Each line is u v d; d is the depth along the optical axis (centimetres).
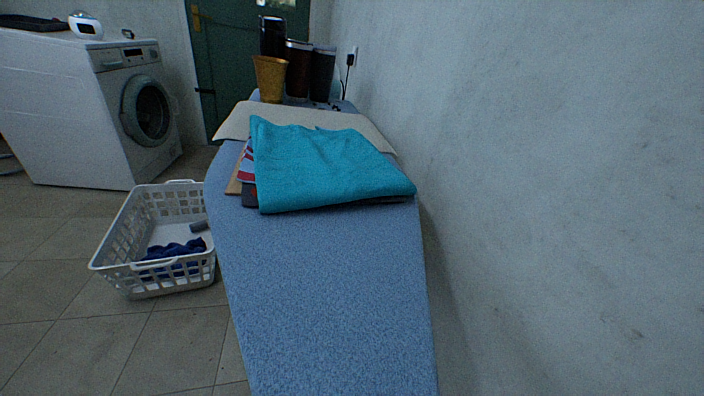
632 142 21.0
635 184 20.8
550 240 27.3
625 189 21.4
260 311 21.4
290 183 33.9
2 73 113.8
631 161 21.1
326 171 37.2
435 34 50.6
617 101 22.1
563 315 25.8
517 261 31.2
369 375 18.8
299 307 22.3
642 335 20.1
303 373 18.1
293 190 32.7
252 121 47.3
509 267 32.2
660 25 19.6
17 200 135.2
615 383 21.7
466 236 40.1
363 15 102.8
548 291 27.4
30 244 115.1
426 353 20.9
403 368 19.6
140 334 92.9
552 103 27.6
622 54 21.9
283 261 26.3
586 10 24.6
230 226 29.1
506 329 32.4
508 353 32.0
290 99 80.4
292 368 18.3
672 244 18.7
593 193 23.6
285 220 31.8
